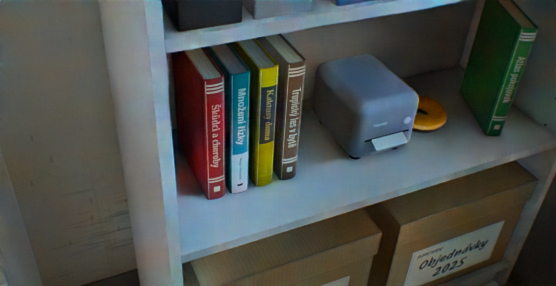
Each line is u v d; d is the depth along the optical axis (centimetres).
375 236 105.2
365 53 120.6
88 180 111.9
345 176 101.7
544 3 109.9
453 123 116.0
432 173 103.4
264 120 90.1
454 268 126.6
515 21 101.1
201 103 84.9
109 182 114.4
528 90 118.2
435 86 127.0
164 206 77.8
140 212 102.7
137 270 131.4
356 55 119.8
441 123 111.4
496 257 132.5
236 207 94.3
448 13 124.1
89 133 105.9
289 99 90.0
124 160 107.2
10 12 87.8
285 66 86.9
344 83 102.1
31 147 102.5
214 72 83.6
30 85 95.8
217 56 86.8
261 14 68.8
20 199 107.8
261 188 98.2
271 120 90.8
